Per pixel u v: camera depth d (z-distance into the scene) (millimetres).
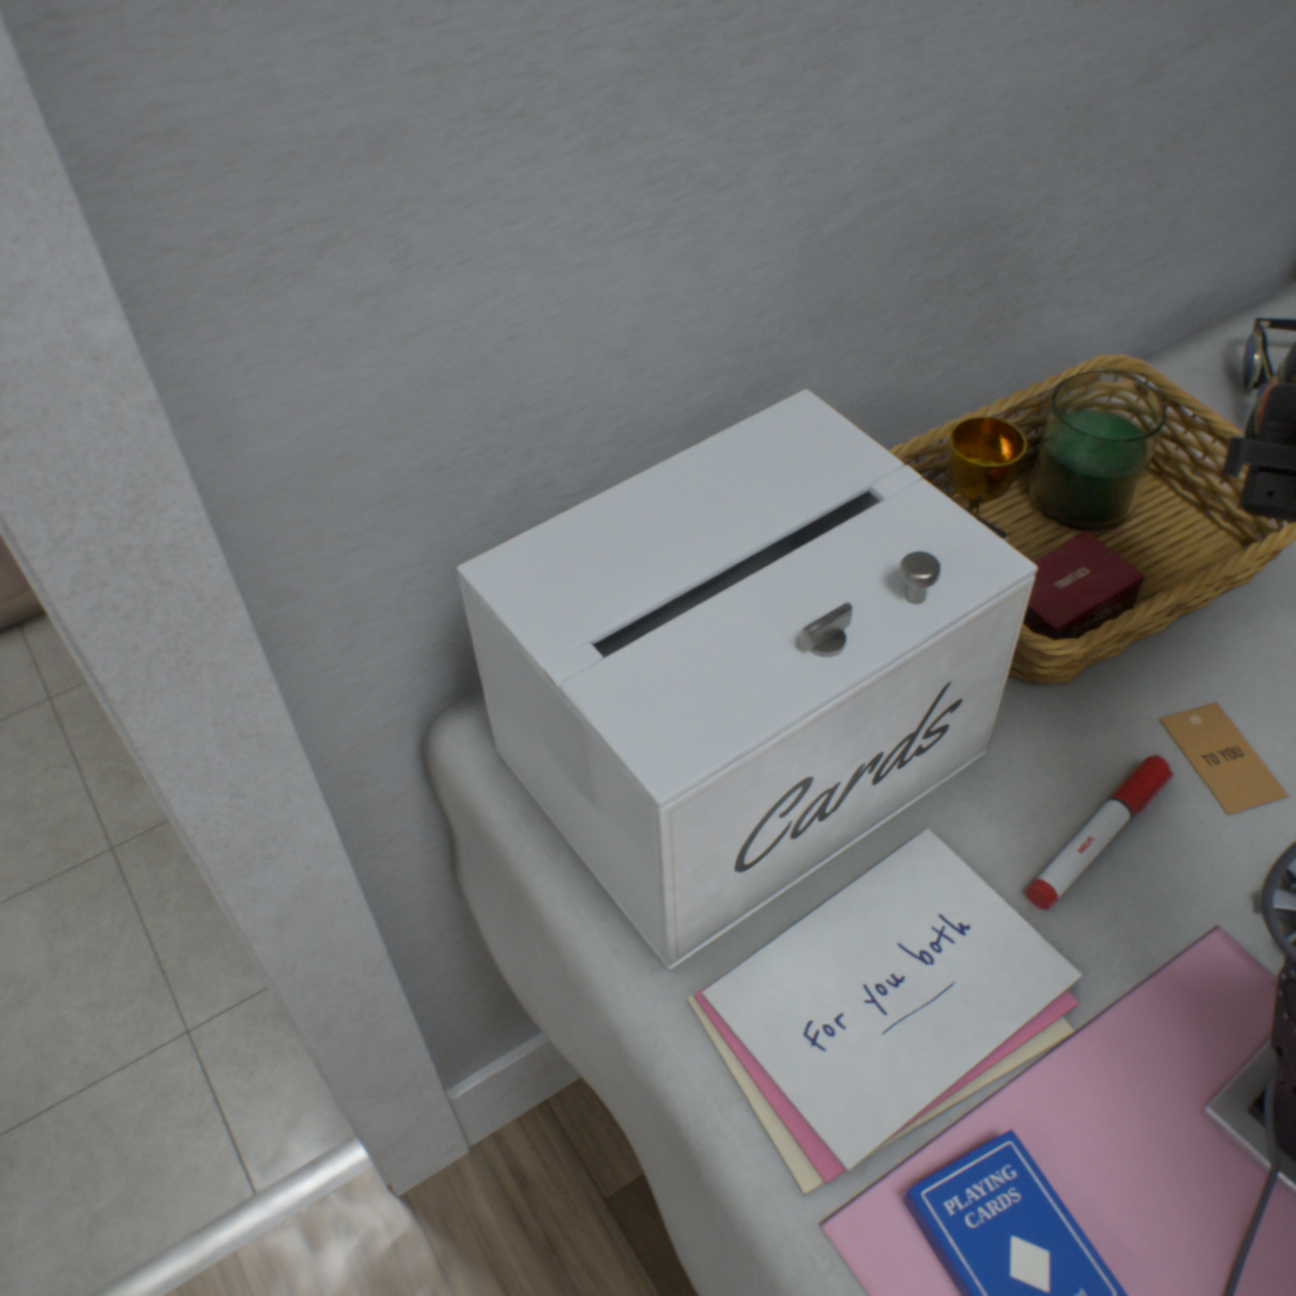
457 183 656
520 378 763
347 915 992
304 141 597
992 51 804
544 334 751
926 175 843
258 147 587
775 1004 724
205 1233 1373
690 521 739
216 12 541
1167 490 989
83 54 523
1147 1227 648
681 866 671
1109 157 937
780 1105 690
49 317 566
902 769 770
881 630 680
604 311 765
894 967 736
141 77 541
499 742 836
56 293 561
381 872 1012
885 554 716
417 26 592
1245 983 730
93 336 583
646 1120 779
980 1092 697
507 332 735
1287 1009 613
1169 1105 687
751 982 734
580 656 676
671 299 789
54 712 1849
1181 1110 686
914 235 875
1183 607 872
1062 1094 693
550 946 802
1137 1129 680
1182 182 1009
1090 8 827
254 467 699
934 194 859
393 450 745
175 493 661
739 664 668
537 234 703
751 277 815
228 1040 1516
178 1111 1463
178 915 1627
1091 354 1098
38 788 1763
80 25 516
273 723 810
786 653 672
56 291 561
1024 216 927
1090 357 1101
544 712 710
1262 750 834
